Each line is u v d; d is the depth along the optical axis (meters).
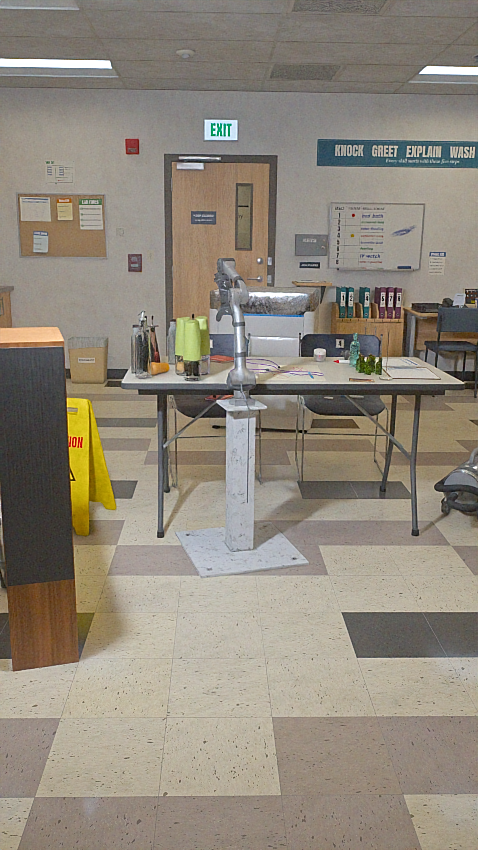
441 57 5.330
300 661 2.364
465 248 6.973
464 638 2.514
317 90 6.528
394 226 6.894
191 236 6.877
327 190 6.813
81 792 1.792
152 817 1.716
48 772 1.858
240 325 3.003
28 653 2.289
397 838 1.664
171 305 7.029
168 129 6.650
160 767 1.880
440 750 1.955
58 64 5.746
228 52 5.256
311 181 6.790
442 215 6.893
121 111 6.603
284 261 6.964
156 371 3.267
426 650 2.436
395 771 1.875
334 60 5.453
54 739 1.981
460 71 5.826
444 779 1.849
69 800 1.765
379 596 2.807
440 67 5.778
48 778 1.837
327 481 4.158
